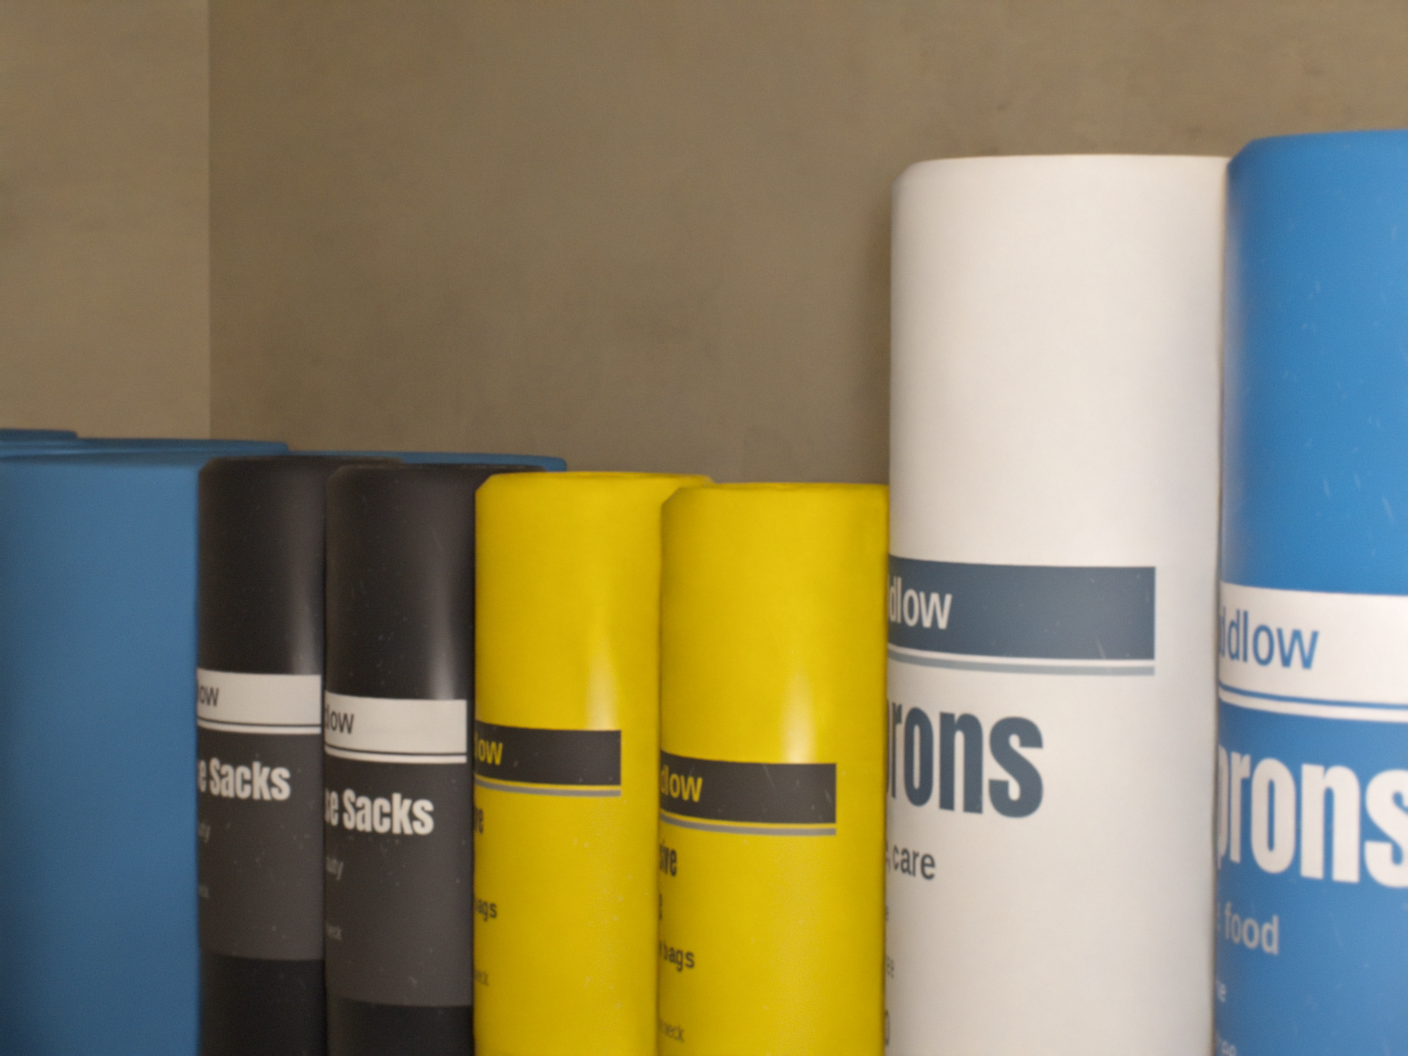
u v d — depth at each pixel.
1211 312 0.723
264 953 1.026
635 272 1.507
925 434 0.740
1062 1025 0.726
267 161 1.800
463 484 0.948
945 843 0.738
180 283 1.852
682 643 0.822
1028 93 1.281
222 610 1.029
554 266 1.564
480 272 1.619
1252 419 0.656
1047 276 0.720
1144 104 1.227
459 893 0.953
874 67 1.359
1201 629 0.725
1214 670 0.726
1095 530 0.720
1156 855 0.724
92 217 1.825
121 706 1.125
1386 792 0.636
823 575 0.808
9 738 1.161
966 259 0.729
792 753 0.809
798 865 0.810
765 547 0.808
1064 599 0.722
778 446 1.420
